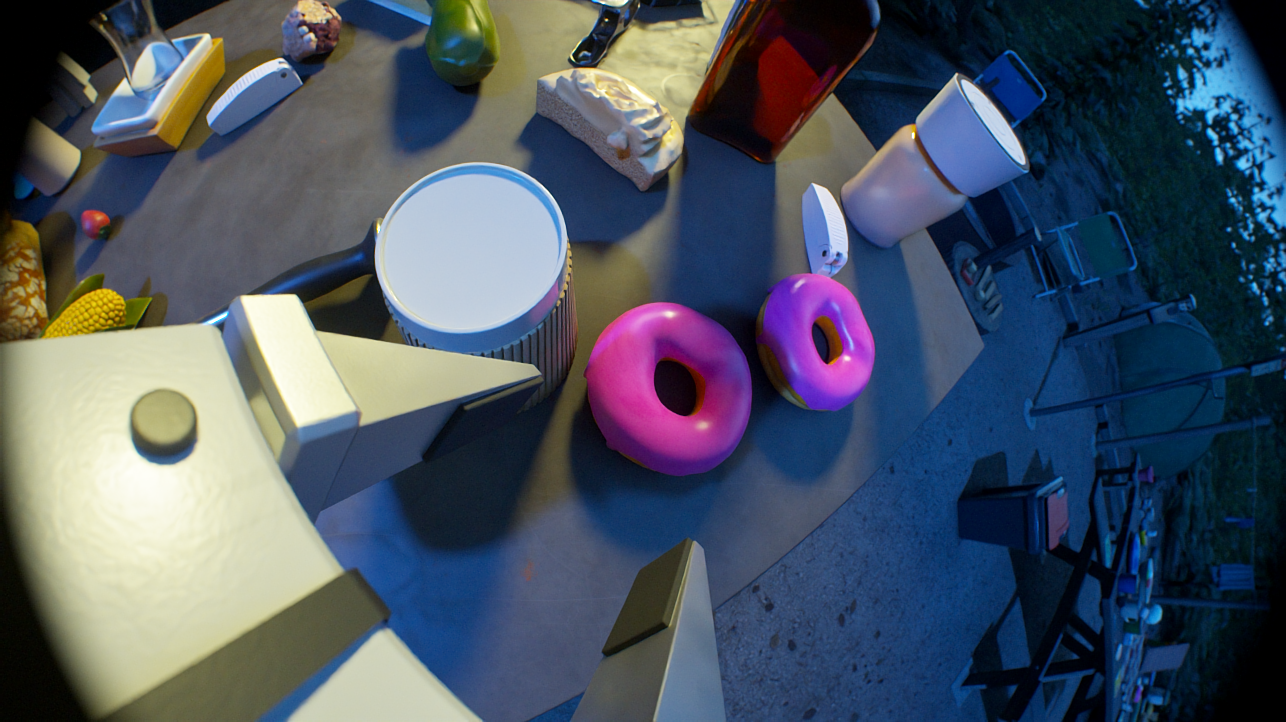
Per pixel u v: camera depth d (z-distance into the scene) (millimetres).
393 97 245
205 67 164
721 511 246
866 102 2201
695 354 227
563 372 225
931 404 332
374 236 182
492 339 131
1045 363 2246
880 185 305
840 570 1300
